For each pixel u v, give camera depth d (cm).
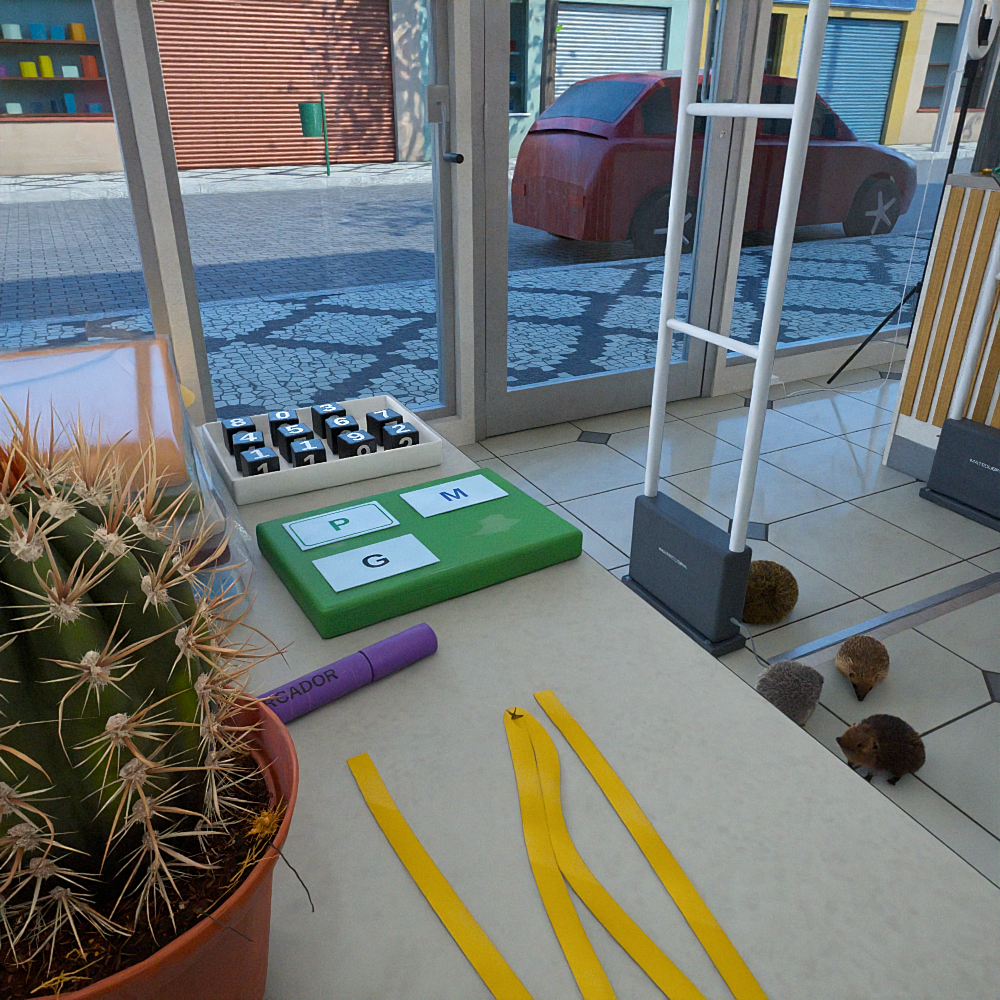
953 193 237.4
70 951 20.8
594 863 32.7
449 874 32.2
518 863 32.7
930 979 28.4
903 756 145.3
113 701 18.4
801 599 203.7
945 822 141.3
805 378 361.9
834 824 34.4
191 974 21.5
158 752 19.9
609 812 35.0
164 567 19.2
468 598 49.8
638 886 31.7
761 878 32.1
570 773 37.0
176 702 20.3
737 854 33.1
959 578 212.6
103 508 20.2
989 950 29.4
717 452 287.2
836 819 34.7
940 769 152.4
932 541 230.2
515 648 45.3
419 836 33.8
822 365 363.7
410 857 32.7
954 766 153.1
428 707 41.0
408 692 42.0
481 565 49.8
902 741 146.3
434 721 40.1
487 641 45.9
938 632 191.2
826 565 218.4
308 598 46.5
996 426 240.2
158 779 20.2
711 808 35.2
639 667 43.9
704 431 305.5
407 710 40.8
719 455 284.8
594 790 36.1
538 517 55.0
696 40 153.8
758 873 32.3
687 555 183.1
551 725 39.8
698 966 28.8
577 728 39.4
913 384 261.5
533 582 51.5
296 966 28.8
